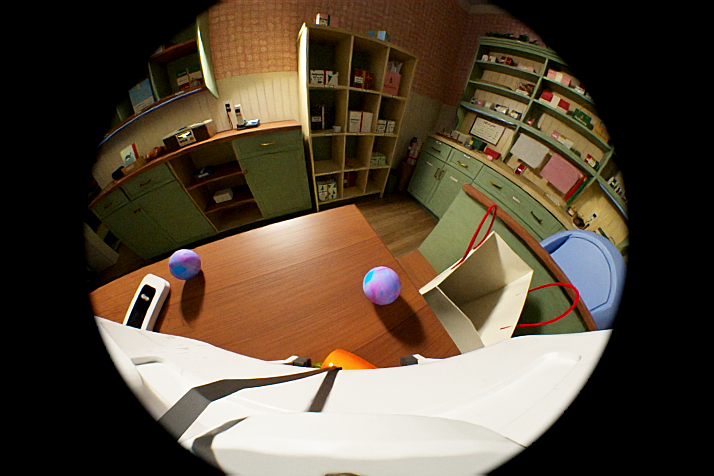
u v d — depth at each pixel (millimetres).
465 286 364
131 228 521
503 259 251
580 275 182
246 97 722
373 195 1823
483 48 596
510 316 157
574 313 120
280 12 338
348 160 1289
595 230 422
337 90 891
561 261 263
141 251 672
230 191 1037
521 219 799
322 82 727
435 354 101
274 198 1168
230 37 340
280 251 157
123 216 430
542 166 777
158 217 663
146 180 469
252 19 305
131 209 466
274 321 109
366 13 492
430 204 1622
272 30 431
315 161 1399
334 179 1595
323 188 1394
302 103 855
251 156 828
